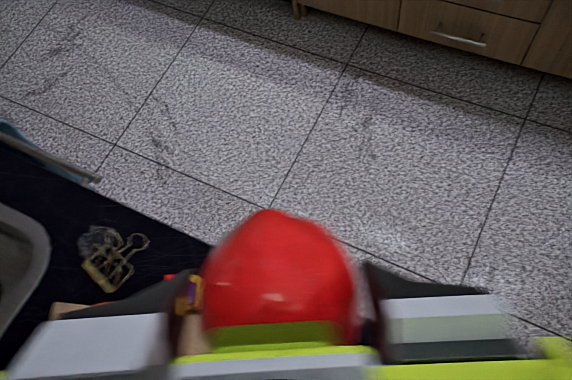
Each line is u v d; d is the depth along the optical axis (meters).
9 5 2.048
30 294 0.563
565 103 1.572
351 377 0.128
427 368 0.155
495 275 1.385
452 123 1.592
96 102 1.801
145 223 0.581
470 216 1.461
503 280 1.377
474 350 0.160
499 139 1.550
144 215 0.586
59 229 0.592
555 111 1.565
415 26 1.598
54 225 0.595
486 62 1.669
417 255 1.433
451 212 1.473
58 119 1.789
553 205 1.446
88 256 0.573
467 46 1.573
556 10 1.325
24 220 0.599
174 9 1.939
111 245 0.575
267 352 0.133
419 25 1.586
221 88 1.760
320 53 1.770
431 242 1.444
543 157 1.509
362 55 1.744
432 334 0.164
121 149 1.706
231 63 1.800
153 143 1.700
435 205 1.488
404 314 0.163
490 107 1.599
